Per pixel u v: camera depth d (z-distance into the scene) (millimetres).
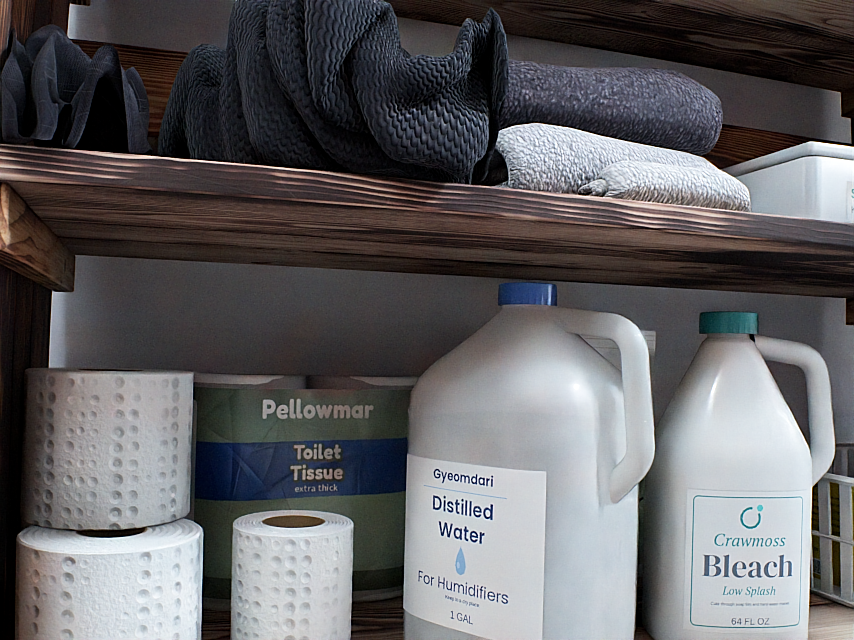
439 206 485
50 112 409
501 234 569
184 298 837
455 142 463
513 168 589
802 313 1089
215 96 509
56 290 734
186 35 846
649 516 646
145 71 773
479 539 536
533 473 519
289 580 523
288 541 524
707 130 673
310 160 465
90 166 423
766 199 712
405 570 587
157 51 777
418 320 917
